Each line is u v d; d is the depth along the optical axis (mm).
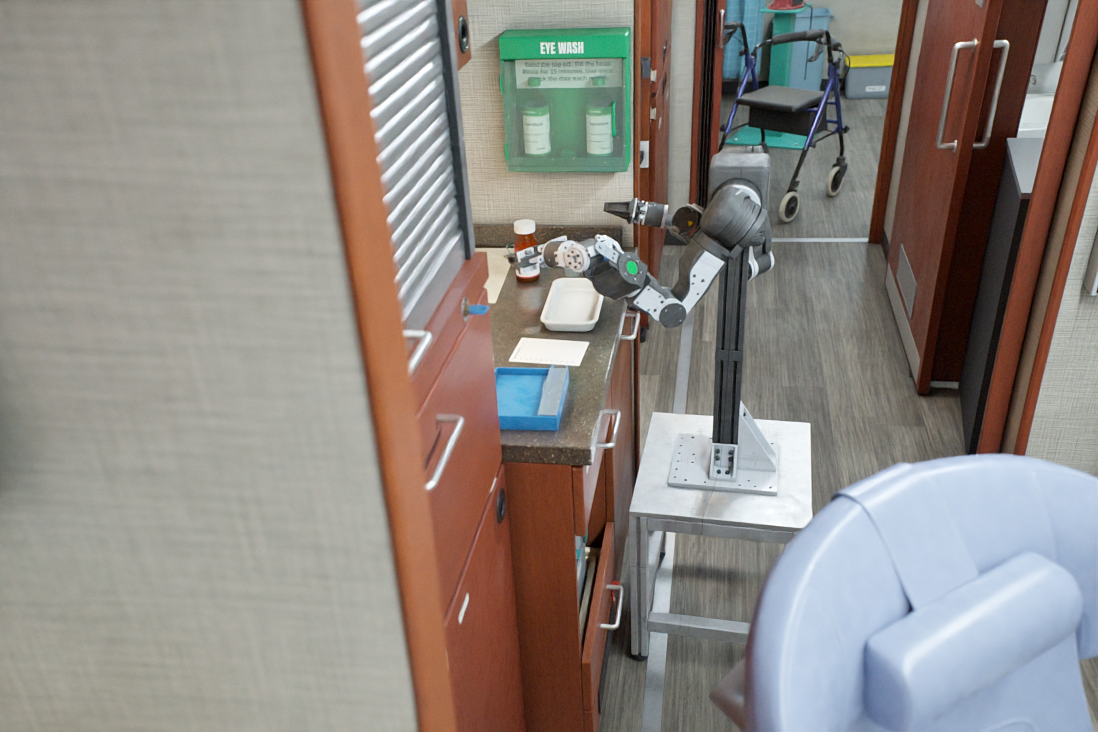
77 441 701
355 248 592
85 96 573
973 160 3276
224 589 752
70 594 778
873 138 6277
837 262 4660
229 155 576
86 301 642
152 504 720
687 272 1985
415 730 796
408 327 1288
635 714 2392
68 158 594
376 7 1163
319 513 701
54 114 582
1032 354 2486
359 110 585
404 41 1262
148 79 562
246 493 702
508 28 2358
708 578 2794
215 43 545
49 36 559
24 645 814
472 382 1534
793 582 1039
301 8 529
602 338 2126
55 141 590
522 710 2075
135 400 676
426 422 1297
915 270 3723
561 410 1861
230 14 536
